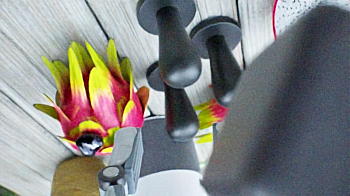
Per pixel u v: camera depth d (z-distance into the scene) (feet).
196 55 1.072
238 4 1.309
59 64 1.333
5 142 1.705
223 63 1.255
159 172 1.612
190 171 1.662
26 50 1.272
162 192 1.566
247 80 0.178
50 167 1.985
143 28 1.243
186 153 1.708
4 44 1.233
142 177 1.621
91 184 1.845
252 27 1.397
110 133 1.284
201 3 1.250
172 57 1.052
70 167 1.889
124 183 0.540
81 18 1.204
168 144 1.689
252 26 1.393
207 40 1.351
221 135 0.178
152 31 1.262
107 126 1.271
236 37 1.372
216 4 1.267
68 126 1.292
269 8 1.334
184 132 1.332
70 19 1.199
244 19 1.354
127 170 0.555
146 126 1.733
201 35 1.326
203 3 1.252
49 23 1.196
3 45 1.235
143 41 1.342
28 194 2.201
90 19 1.215
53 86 1.451
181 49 1.060
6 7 1.118
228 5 1.282
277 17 1.277
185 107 1.360
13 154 1.804
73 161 1.908
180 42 1.079
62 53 1.315
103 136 1.274
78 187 1.816
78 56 1.263
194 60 1.057
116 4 1.184
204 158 2.282
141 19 1.209
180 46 1.067
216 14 1.305
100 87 1.197
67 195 1.803
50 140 1.767
